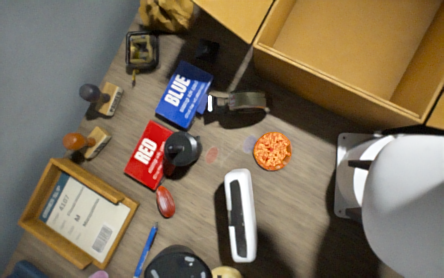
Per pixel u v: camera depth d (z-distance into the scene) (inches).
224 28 16.31
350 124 14.76
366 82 14.63
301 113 15.23
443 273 3.59
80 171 16.35
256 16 11.12
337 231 14.50
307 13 15.40
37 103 14.68
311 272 14.57
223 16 10.56
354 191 11.73
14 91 13.15
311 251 14.64
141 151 15.75
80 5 14.19
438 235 3.60
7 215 16.59
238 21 10.85
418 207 3.92
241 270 15.17
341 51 14.95
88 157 16.33
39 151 16.46
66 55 14.89
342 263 14.35
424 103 10.46
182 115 15.49
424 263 3.87
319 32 15.22
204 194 15.81
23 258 17.44
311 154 14.99
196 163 16.02
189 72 15.60
